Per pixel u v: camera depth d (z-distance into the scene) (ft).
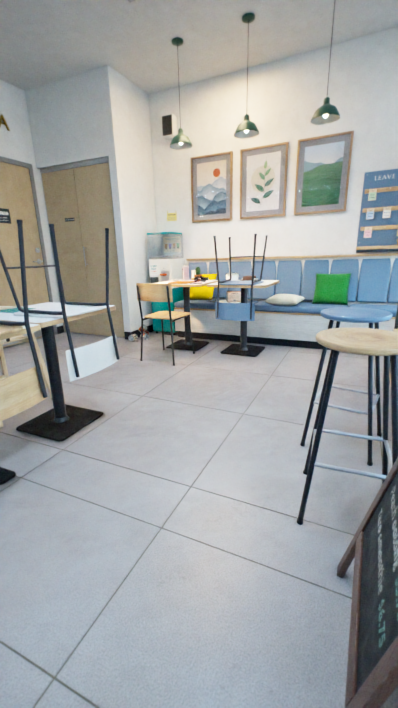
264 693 2.819
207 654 3.090
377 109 10.981
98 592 3.675
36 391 5.113
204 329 13.948
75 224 14.249
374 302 12.201
